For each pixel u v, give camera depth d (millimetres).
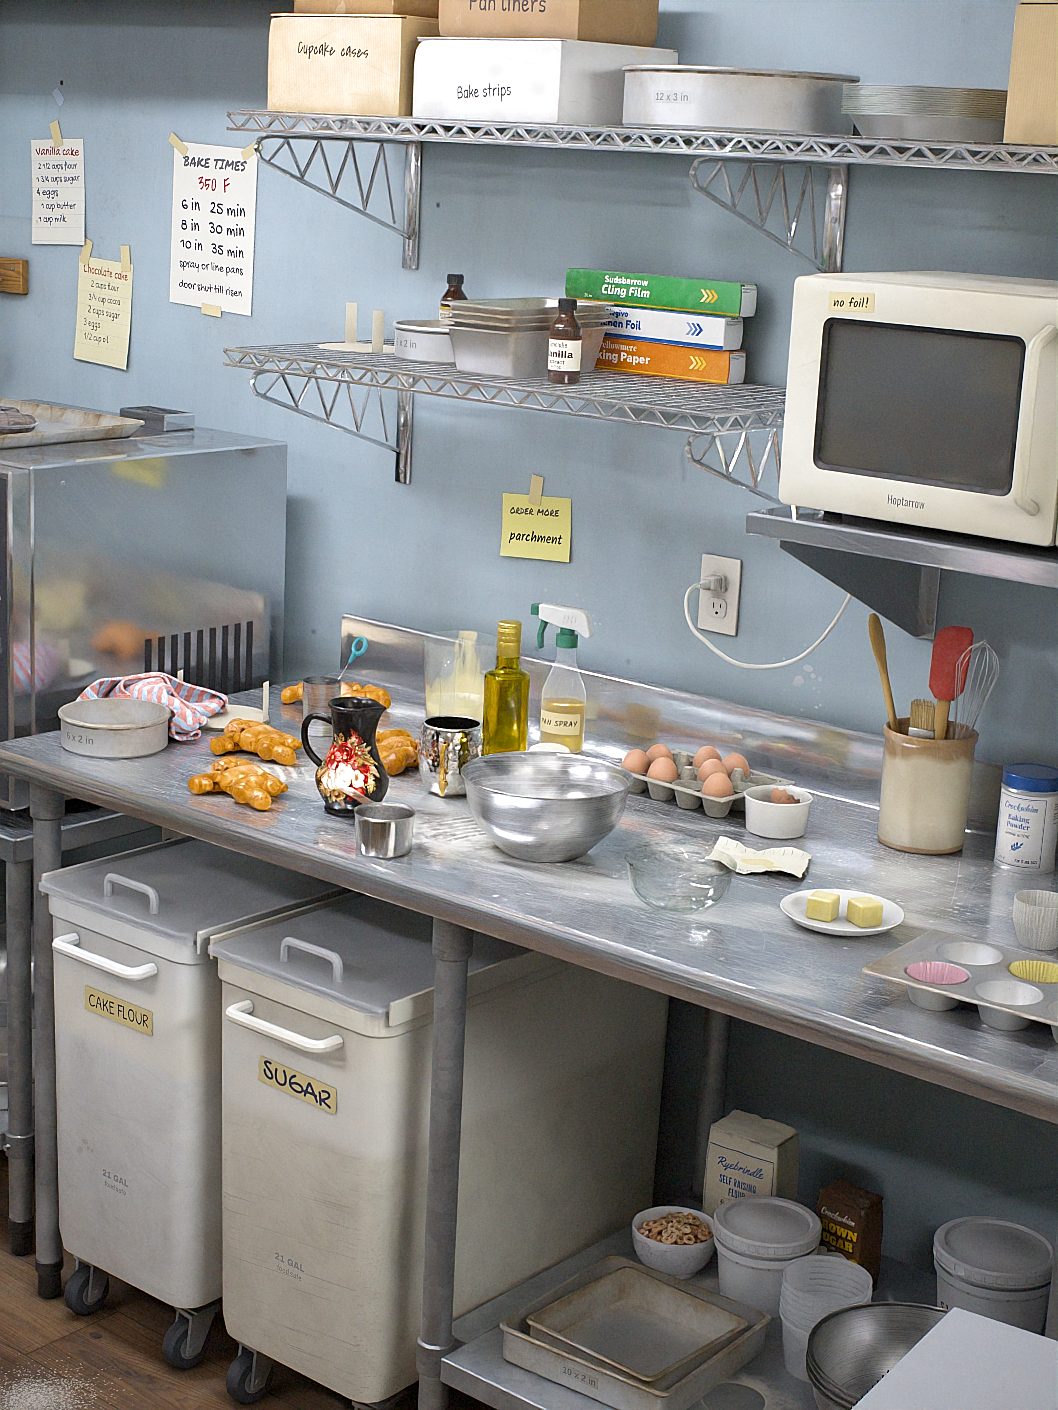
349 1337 3071
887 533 2717
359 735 3034
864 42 3096
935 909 2797
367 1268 3032
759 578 3347
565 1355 2903
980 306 2592
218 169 3929
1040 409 2564
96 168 4133
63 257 4231
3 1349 3399
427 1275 2976
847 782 3251
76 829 3561
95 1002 3302
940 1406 2014
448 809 3112
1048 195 2960
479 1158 3150
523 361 3182
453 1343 3007
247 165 3882
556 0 3071
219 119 3912
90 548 3519
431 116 3217
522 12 3106
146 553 3610
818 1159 3447
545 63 3060
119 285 4142
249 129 3360
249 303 3933
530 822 2842
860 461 2736
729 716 3367
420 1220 3074
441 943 2855
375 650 3812
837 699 3293
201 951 3148
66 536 3477
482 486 3662
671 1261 3178
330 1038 2967
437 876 2829
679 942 2637
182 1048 3201
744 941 2651
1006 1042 2386
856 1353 2845
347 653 3855
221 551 3735
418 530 3767
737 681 3402
